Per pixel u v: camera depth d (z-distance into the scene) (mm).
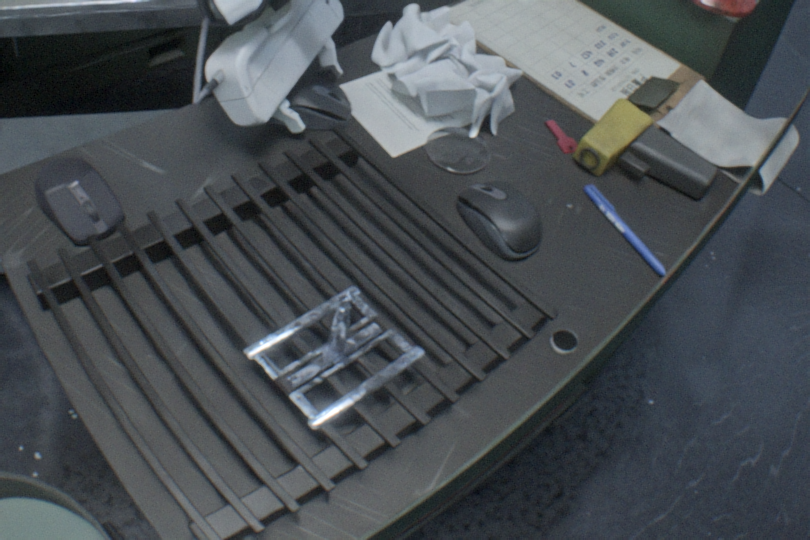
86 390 453
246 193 624
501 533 971
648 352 1353
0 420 1022
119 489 967
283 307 559
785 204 1782
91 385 458
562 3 1035
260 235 625
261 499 377
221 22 674
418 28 839
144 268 536
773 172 721
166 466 410
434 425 472
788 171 1913
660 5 960
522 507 1023
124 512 924
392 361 523
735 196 585
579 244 650
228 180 679
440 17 916
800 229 1689
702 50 919
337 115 750
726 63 953
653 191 721
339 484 419
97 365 476
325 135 753
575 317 572
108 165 669
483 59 846
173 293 516
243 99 659
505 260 628
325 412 437
